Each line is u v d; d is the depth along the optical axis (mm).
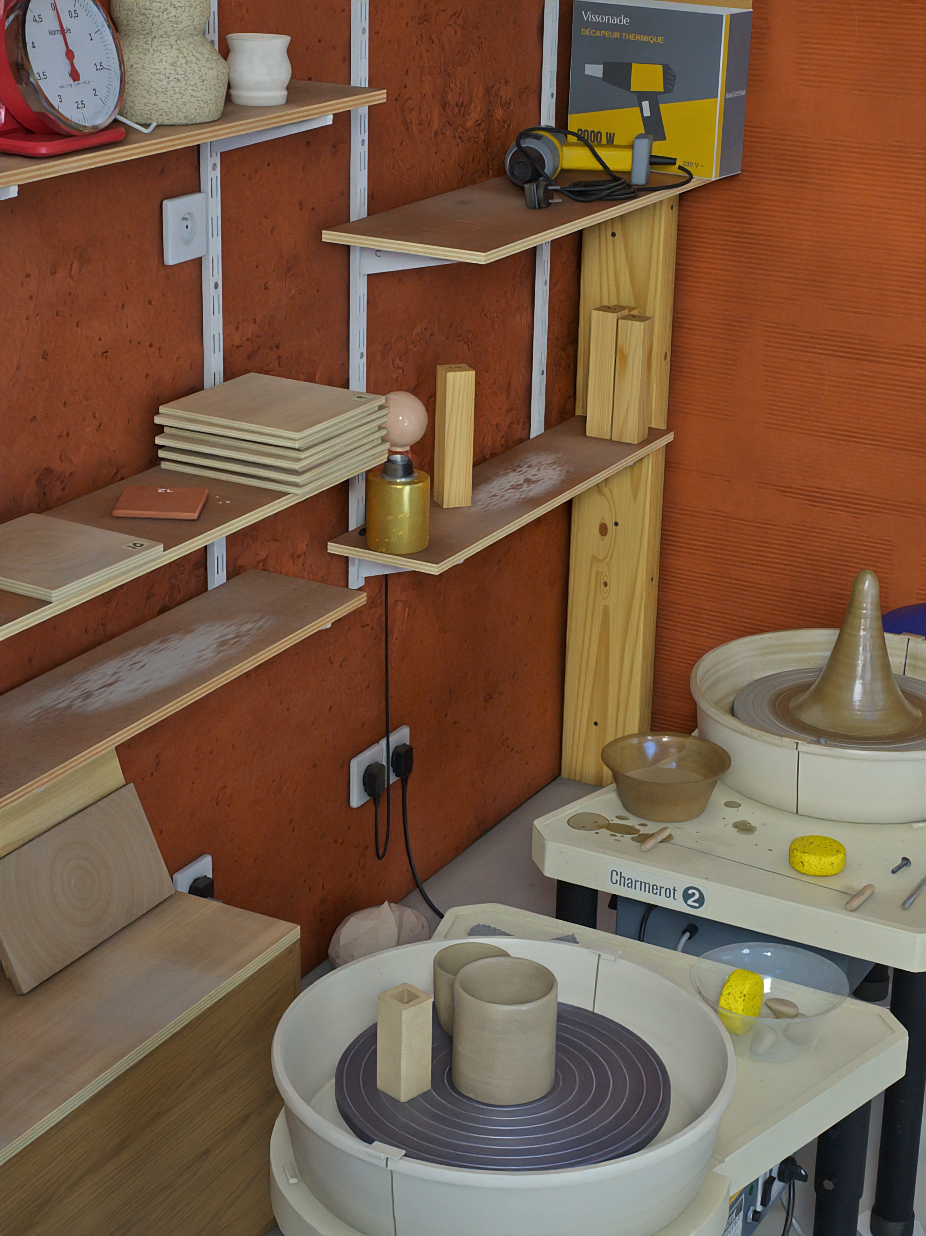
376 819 3638
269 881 3442
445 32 3442
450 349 3630
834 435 3908
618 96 3707
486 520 3482
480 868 3937
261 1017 2846
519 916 2797
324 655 3457
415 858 3843
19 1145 2445
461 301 3630
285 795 3437
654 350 3950
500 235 3202
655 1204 2181
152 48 2608
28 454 2751
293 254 3185
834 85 3734
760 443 3976
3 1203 2439
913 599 3926
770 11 3749
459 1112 2259
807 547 3991
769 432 3963
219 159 2959
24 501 2761
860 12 3681
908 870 2940
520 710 4109
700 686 3264
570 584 4164
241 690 3275
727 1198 2291
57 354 2768
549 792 4230
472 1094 2279
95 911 2831
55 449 2794
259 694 3315
